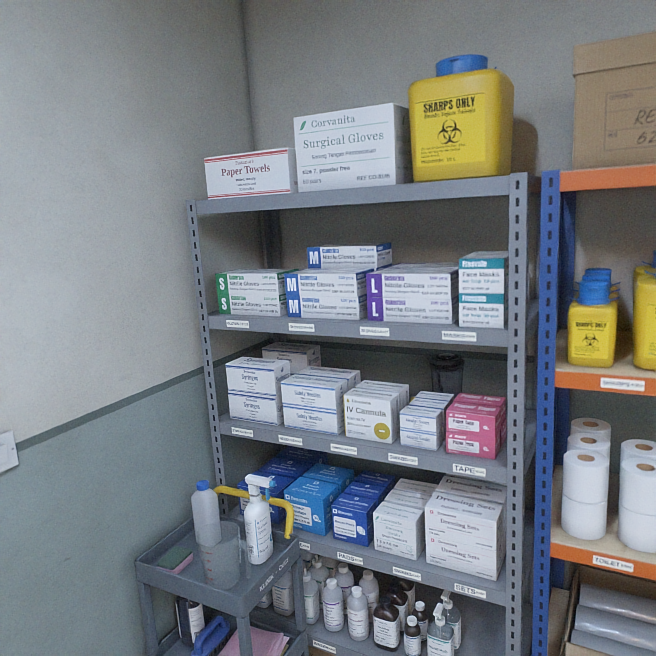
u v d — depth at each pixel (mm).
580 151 1214
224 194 1679
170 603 1795
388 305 1499
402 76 1769
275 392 1749
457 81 1298
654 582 1677
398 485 1818
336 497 1830
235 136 1980
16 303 1293
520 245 1268
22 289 1305
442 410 1564
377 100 1823
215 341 1934
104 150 1490
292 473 1968
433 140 1357
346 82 1860
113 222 1527
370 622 1885
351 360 2079
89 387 1482
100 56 1465
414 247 1870
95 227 1476
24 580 1343
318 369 1834
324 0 1836
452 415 1483
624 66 1140
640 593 1699
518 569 1439
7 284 1272
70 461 1441
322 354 2134
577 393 1722
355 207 1940
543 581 1414
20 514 1326
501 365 1816
